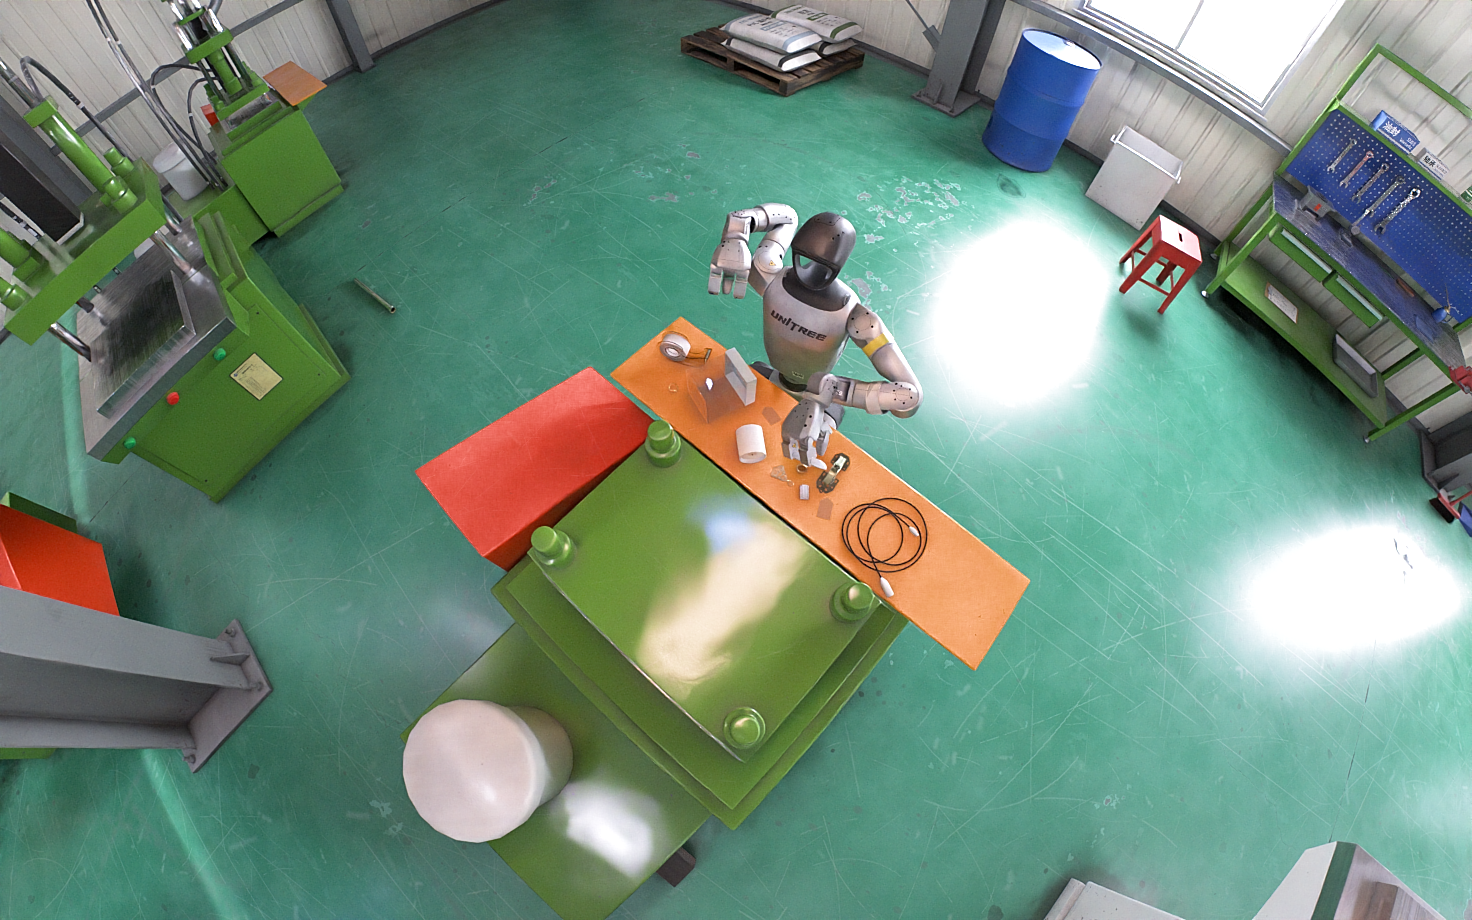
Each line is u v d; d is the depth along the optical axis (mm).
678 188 2996
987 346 2517
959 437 2270
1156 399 2420
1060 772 1611
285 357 1918
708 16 4388
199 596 1755
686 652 865
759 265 1169
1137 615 1893
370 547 1940
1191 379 2500
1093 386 2436
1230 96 2360
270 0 3016
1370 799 1368
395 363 2370
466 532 1068
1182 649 1814
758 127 3351
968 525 2080
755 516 984
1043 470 2206
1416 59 1396
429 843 1433
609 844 1046
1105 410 2370
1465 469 1992
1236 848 1377
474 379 2335
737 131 3317
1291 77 1998
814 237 968
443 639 1795
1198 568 1985
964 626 1035
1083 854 1451
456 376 2341
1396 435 2411
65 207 1003
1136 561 2006
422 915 1298
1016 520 2093
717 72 3755
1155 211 3252
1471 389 1534
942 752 1668
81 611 993
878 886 1443
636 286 2614
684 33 4158
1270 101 2194
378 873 1350
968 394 2378
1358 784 1414
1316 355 2433
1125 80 2864
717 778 940
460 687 1200
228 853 1268
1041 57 2614
